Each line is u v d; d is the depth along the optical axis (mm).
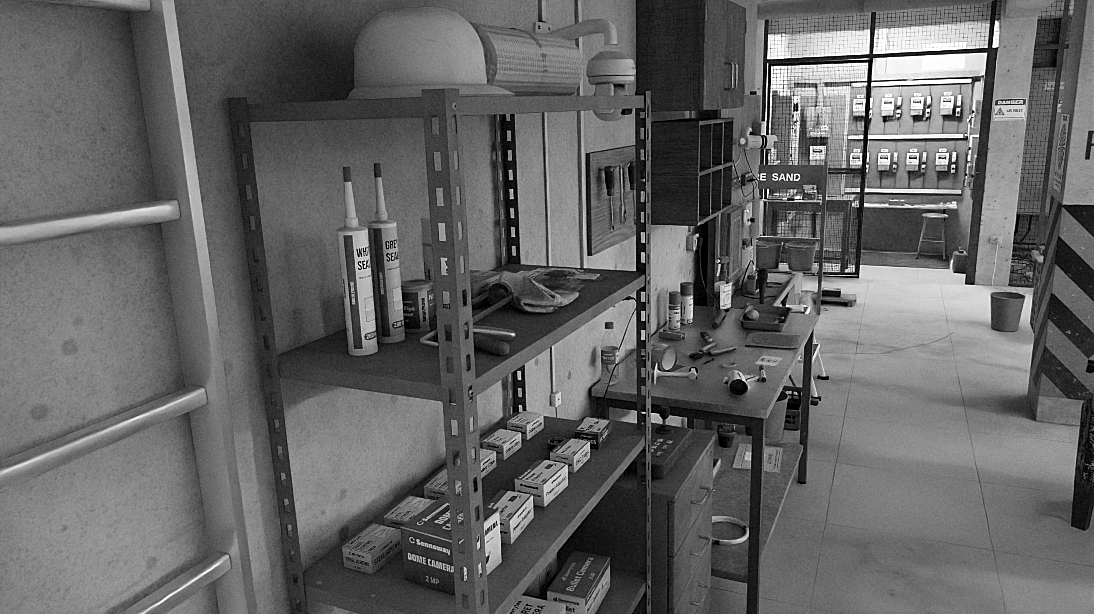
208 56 1234
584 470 1869
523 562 1499
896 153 9093
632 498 2220
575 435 1992
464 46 1306
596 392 2772
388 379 1254
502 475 1857
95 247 1089
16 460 958
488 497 1754
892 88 8987
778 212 8236
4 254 982
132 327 1150
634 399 2717
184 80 1104
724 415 2613
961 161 8868
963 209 8996
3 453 998
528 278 1661
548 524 1633
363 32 1319
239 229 1316
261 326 1338
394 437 1758
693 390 2723
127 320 1142
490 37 1481
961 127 8792
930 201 9118
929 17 7361
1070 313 4236
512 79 1530
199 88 1224
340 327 1565
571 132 2500
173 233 1152
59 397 1059
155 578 1217
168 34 1076
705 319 3605
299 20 1404
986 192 7399
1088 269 4156
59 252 1044
